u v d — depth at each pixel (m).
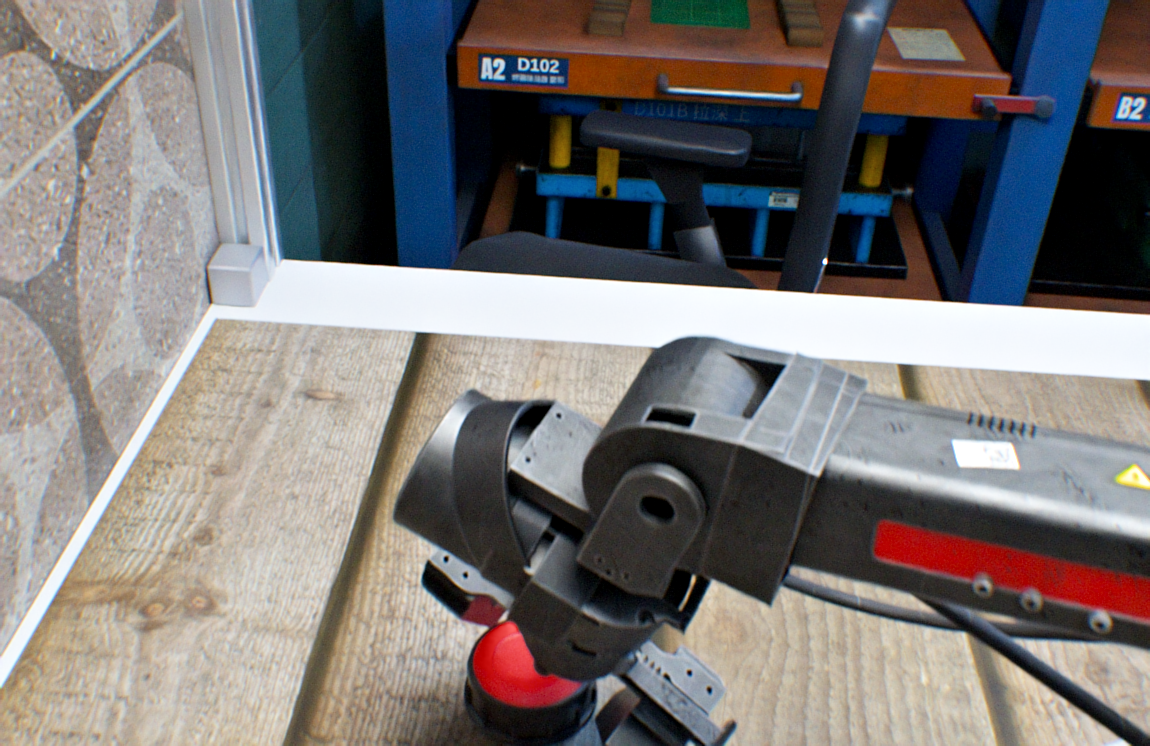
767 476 0.390
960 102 1.978
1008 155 2.024
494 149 2.741
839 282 2.334
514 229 2.399
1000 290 2.172
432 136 2.080
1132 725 0.440
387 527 0.771
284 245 2.025
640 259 1.711
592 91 2.013
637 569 0.427
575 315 0.990
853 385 0.420
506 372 0.915
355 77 2.431
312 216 2.185
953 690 0.679
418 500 0.460
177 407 0.866
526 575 0.457
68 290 0.732
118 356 0.811
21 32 0.657
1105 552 0.364
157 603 0.711
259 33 1.819
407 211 2.167
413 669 0.677
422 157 2.104
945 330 0.991
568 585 0.454
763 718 0.658
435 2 1.946
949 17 2.216
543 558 0.456
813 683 0.679
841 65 1.084
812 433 0.397
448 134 2.087
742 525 0.405
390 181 2.840
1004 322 1.005
